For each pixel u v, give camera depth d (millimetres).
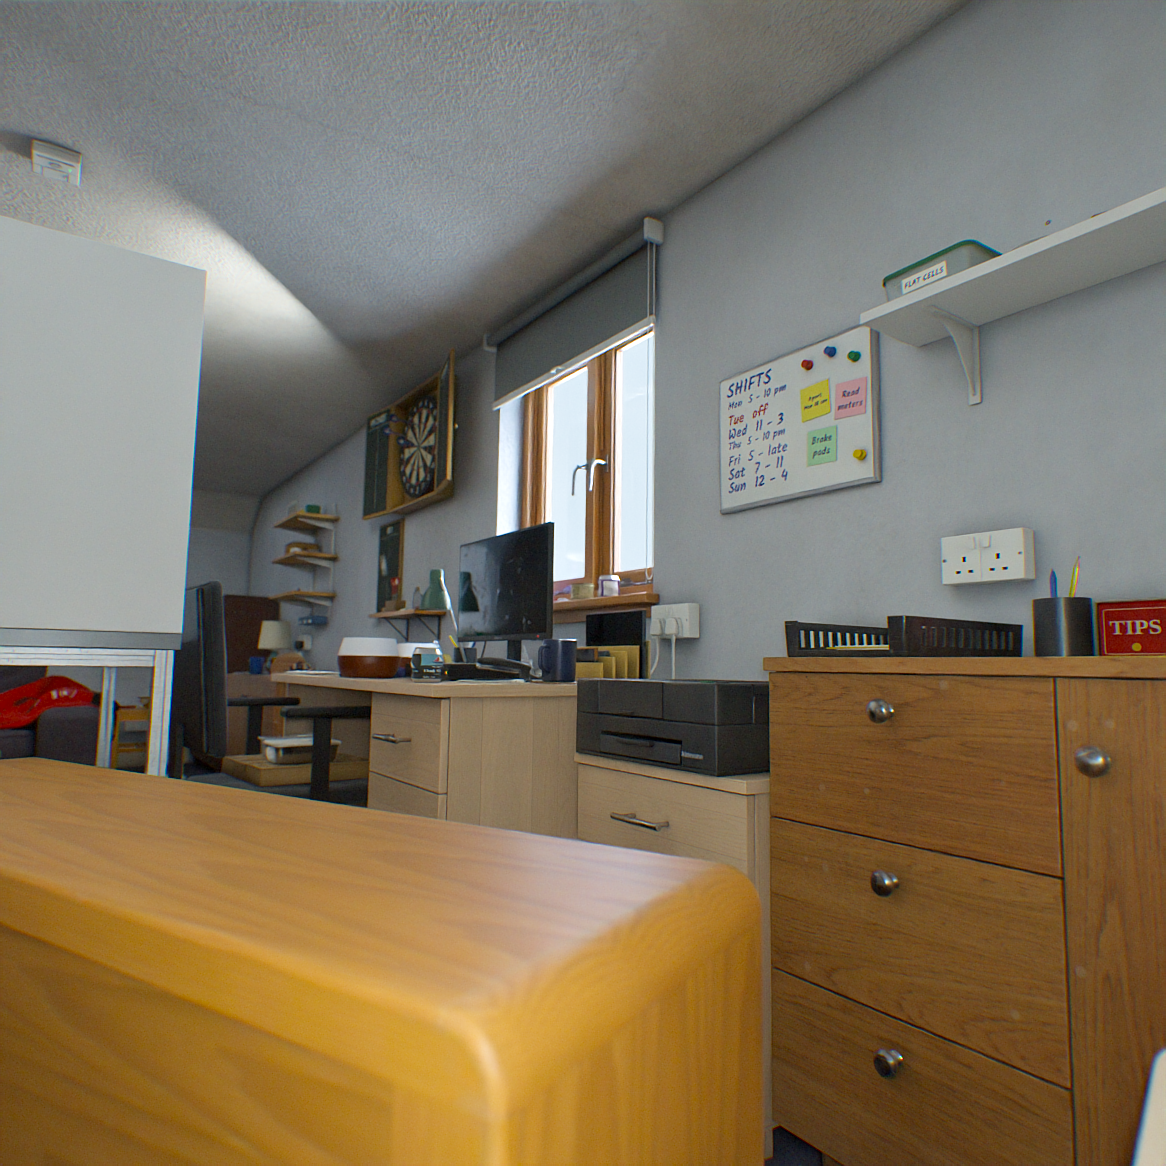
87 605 1512
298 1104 470
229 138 1931
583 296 2532
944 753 1026
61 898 625
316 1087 463
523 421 3033
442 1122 408
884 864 1086
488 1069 397
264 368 3450
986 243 1444
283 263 2536
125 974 576
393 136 1916
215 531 6249
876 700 1081
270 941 512
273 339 3137
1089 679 891
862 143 1689
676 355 2150
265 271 2590
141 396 1592
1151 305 1217
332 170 2052
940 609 1468
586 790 1654
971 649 1212
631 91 1753
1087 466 1276
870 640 1425
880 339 1617
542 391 2992
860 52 1631
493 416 3023
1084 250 1180
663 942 565
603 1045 474
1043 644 1235
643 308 2259
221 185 2124
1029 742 939
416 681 1708
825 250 1751
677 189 2111
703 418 2043
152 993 556
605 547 2585
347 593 4312
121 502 1558
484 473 3052
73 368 1528
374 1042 437
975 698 997
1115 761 863
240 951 506
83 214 2271
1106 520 1248
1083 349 1294
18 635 1452
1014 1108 923
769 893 1298
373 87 1753
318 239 2389
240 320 2966
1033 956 918
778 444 1807
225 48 1646
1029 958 922
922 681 1058
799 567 1749
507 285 2662
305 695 2659
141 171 2067
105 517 1540
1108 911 859
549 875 684
